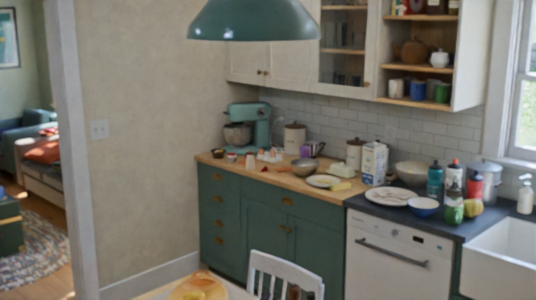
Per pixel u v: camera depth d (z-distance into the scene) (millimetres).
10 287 3772
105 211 3327
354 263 2914
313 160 3333
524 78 2765
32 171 5158
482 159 2779
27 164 5289
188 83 3597
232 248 3653
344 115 3542
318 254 3103
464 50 2624
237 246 3610
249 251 3543
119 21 3170
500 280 2303
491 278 2330
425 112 3128
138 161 3429
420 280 2638
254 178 3326
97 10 3063
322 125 3691
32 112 6368
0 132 6158
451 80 2977
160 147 3529
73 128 3066
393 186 3076
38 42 6678
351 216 2864
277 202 3255
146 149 3456
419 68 2765
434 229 2502
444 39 2963
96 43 3093
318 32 1350
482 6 2678
